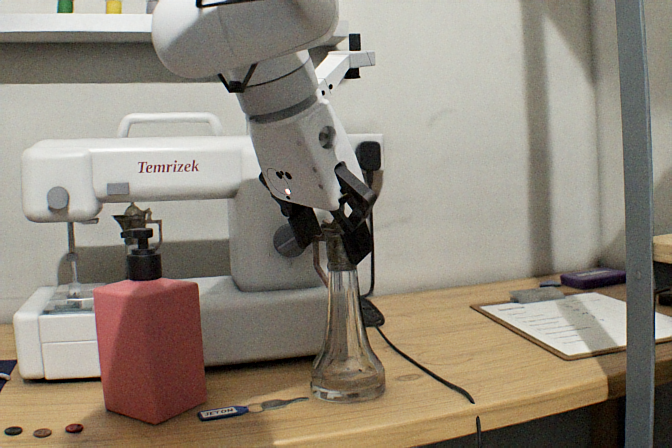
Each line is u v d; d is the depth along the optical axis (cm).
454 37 122.0
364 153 106.6
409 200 116.8
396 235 115.5
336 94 112.3
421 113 118.5
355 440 55.3
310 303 75.7
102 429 52.8
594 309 94.6
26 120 91.4
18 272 89.7
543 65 129.7
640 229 57.9
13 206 90.0
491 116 124.4
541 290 105.6
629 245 59.3
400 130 116.7
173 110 101.0
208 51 45.2
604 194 132.1
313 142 56.8
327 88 62.1
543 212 128.1
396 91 116.8
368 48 115.0
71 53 94.7
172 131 100.8
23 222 90.5
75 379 65.8
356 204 59.4
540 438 125.8
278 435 53.9
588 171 133.0
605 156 131.6
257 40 45.3
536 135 128.3
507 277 124.2
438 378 68.1
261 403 61.2
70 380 65.3
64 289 76.3
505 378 68.1
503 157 125.0
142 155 72.4
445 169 120.0
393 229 115.3
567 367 70.5
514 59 127.0
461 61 122.3
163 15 44.4
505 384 66.2
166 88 100.7
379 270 113.9
